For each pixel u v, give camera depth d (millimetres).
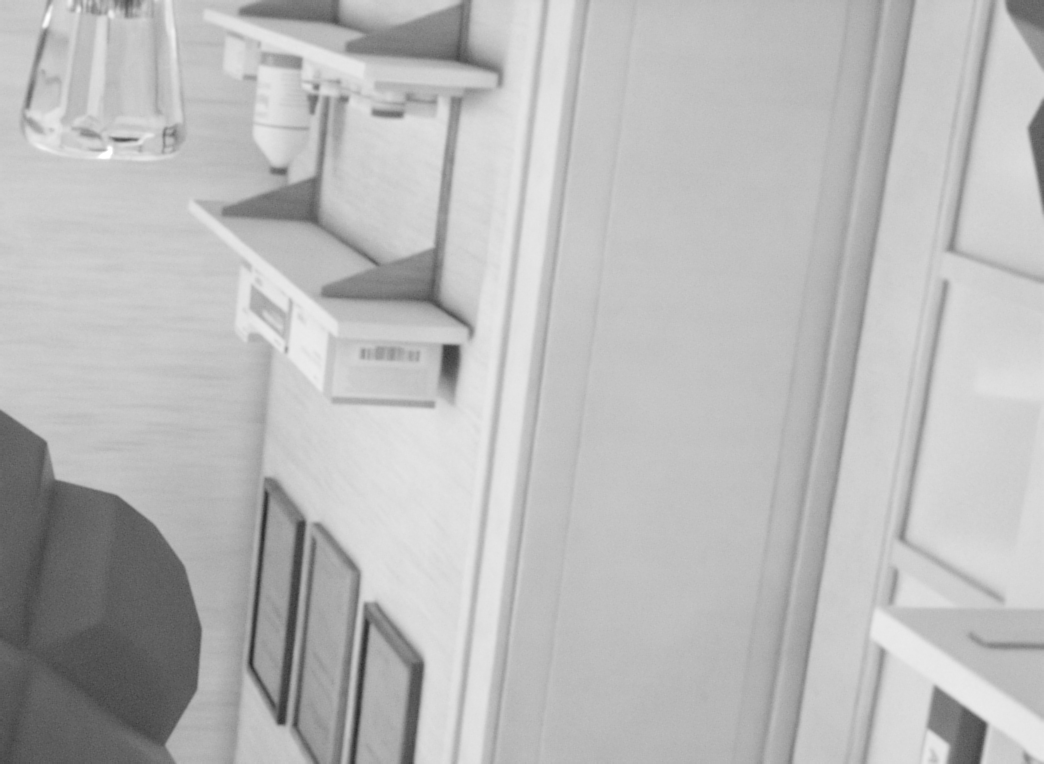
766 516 2478
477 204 2624
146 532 96
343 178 3243
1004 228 2191
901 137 2359
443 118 2769
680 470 2441
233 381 3668
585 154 2322
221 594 3765
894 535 2359
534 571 2440
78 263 3560
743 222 2377
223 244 3601
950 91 2264
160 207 3563
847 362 2436
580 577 2450
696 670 2512
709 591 2489
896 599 2376
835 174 2387
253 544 3753
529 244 2390
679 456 2436
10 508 89
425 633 2773
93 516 94
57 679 90
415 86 2562
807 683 2530
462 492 2645
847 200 2398
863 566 2410
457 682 2556
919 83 2326
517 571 2445
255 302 3079
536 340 2376
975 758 1203
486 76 2535
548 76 2348
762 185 2370
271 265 2937
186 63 3510
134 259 3577
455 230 2705
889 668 2386
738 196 2368
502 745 2490
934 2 2301
